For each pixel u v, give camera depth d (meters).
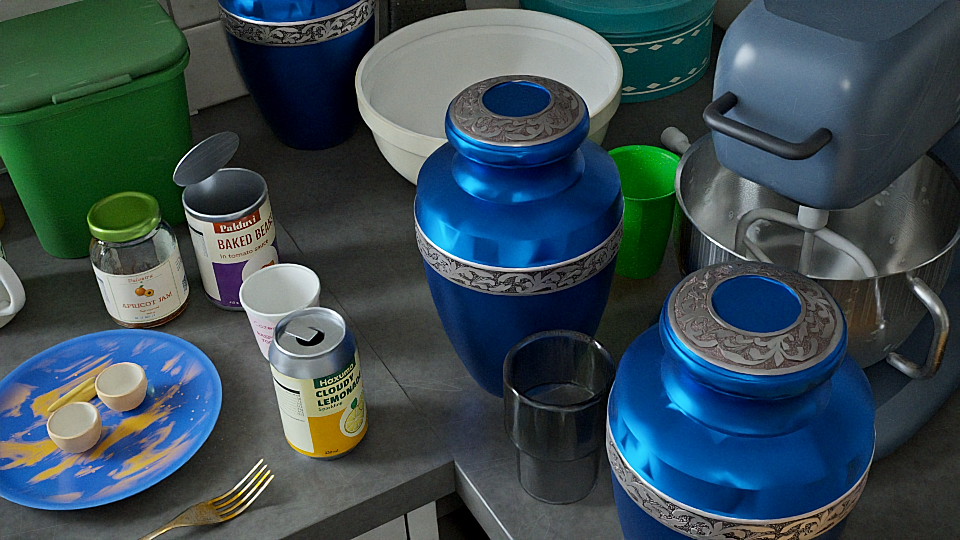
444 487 0.930
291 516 0.880
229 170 1.049
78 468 0.915
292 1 1.115
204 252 1.026
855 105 0.708
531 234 0.817
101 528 0.878
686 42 1.290
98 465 0.917
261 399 0.976
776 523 0.652
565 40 1.215
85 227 1.111
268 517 0.880
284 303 1.026
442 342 1.022
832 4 0.749
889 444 0.880
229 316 1.058
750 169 0.784
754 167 0.780
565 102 0.828
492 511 0.878
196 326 1.049
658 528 0.693
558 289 0.844
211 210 1.066
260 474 0.894
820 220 0.858
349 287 1.085
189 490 0.903
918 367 0.815
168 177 1.124
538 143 0.799
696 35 1.297
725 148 0.789
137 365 0.961
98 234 0.988
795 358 0.625
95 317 1.064
